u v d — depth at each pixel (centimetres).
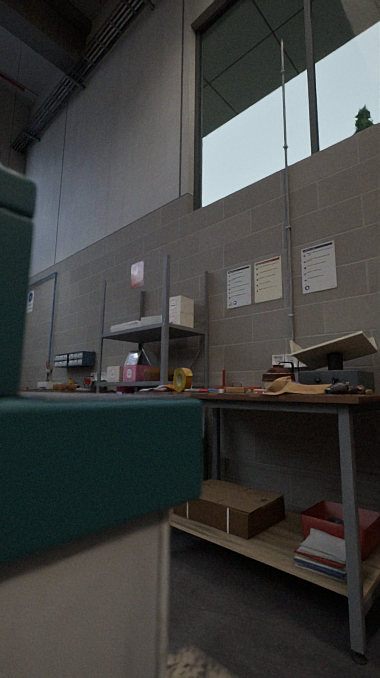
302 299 208.6
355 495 113.6
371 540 141.1
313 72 232.6
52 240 483.9
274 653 109.4
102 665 30.8
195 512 174.9
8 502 23.7
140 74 374.4
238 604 134.4
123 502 30.7
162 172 323.8
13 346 35.2
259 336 226.5
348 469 114.6
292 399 126.3
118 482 30.5
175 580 150.9
